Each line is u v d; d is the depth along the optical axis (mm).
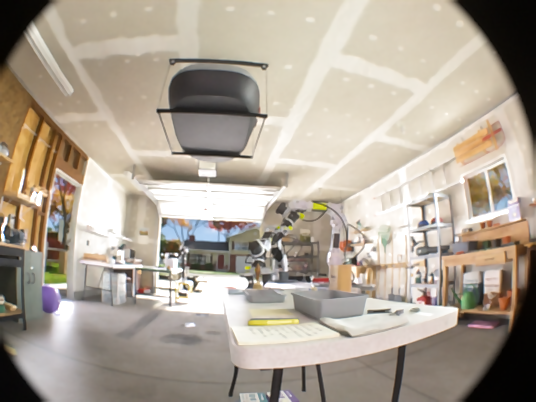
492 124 2051
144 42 1742
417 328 444
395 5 1224
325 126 3165
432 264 3260
